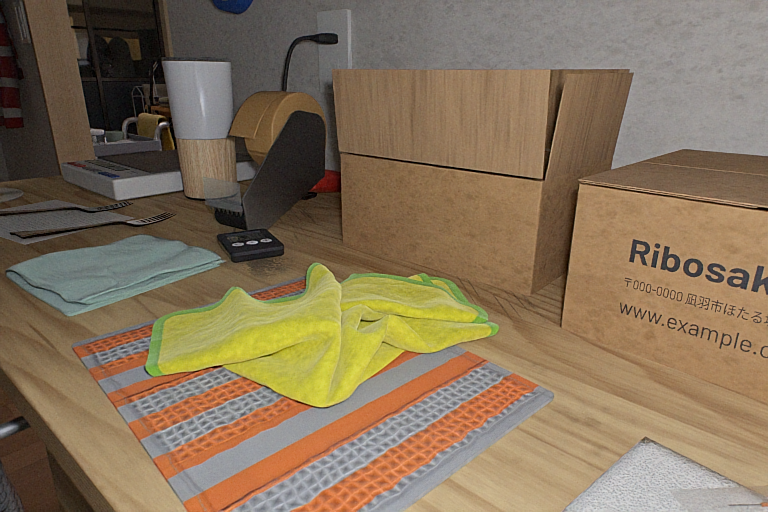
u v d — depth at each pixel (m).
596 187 0.343
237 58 1.008
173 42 1.148
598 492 0.235
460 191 0.458
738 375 0.310
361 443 0.262
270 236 0.554
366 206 0.535
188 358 0.314
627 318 0.348
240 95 1.031
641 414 0.290
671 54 0.527
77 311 0.404
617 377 0.325
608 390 0.311
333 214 0.684
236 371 0.318
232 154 0.754
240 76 1.016
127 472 0.247
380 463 0.249
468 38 0.671
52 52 1.732
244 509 0.223
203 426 0.274
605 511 0.226
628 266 0.340
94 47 6.103
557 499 0.233
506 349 0.356
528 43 0.620
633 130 0.566
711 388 0.315
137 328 0.377
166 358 0.322
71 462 0.264
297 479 0.239
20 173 2.182
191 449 0.258
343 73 0.501
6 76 1.816
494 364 0.333
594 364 0.339
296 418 0.280
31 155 2.024
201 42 1.076
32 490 1.378
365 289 0.403
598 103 0.445
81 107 1.826
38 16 1.685
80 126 1.836
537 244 0.427
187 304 0.421
